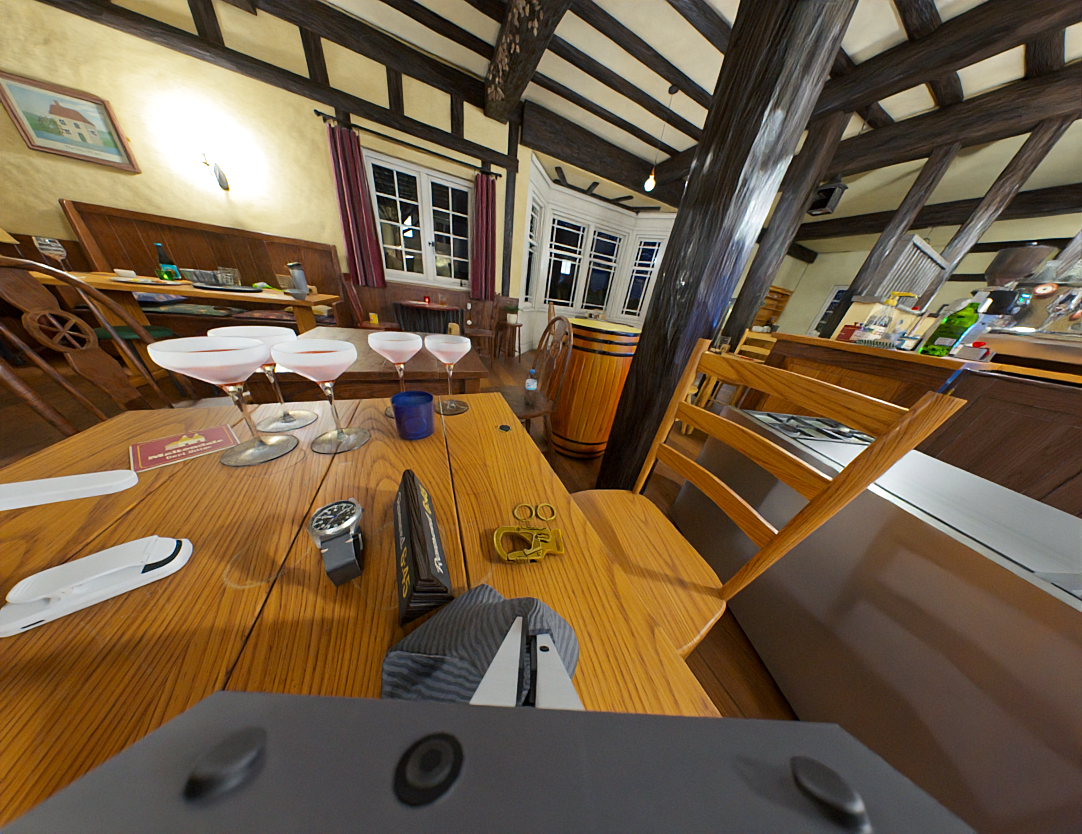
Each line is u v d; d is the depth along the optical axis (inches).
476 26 78.97
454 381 35.58
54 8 63.49
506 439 19.79
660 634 9.21
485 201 115.06
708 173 26.28
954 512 21.11
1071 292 60.43
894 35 65.93
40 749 5.64
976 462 43.61
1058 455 37.79
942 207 126.58
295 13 76.47
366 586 9.37
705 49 76.05
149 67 71.67
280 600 8.66
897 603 20.70
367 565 10.04
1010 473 41.06
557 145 115.21
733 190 24.30
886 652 21.02
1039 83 68.81
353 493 13.15
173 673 6.88
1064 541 19.49
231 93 78.65
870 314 72.51
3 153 69.00
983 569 17.13
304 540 10.61
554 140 113.89
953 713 17.71
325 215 98.65
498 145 109.95
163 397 34.41
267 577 9.22
